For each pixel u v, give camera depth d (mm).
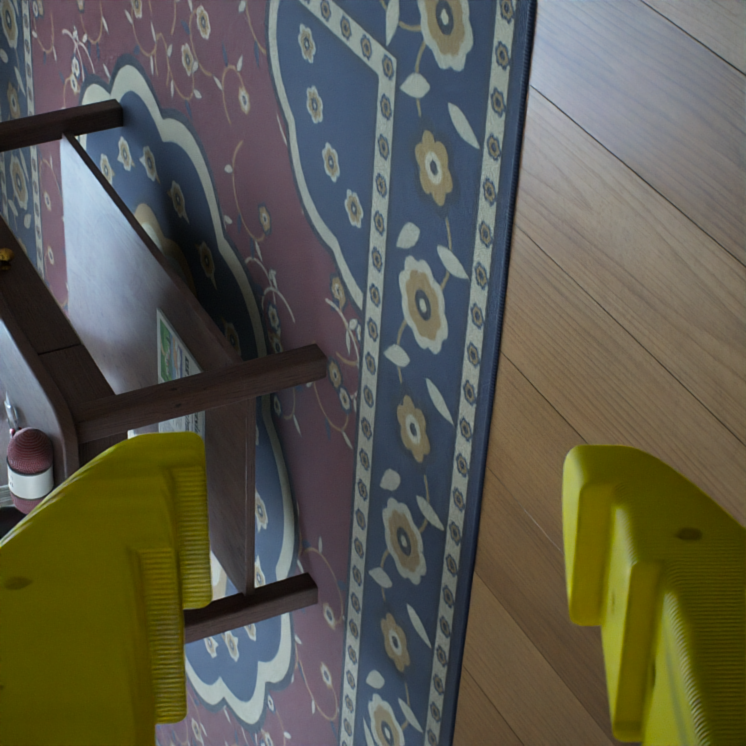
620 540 111
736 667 96
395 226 2555
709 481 1985
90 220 3472
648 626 108
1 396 3028
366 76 2523
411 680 2897
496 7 2155
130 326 3395
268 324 3099
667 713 102
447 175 2375
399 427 2706
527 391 2323
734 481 1940
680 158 1891
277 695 3541
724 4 1756
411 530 2756
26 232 4469
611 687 114
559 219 2148
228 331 3290
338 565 3068
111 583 104
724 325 1890
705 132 1839
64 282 4250
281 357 2892
